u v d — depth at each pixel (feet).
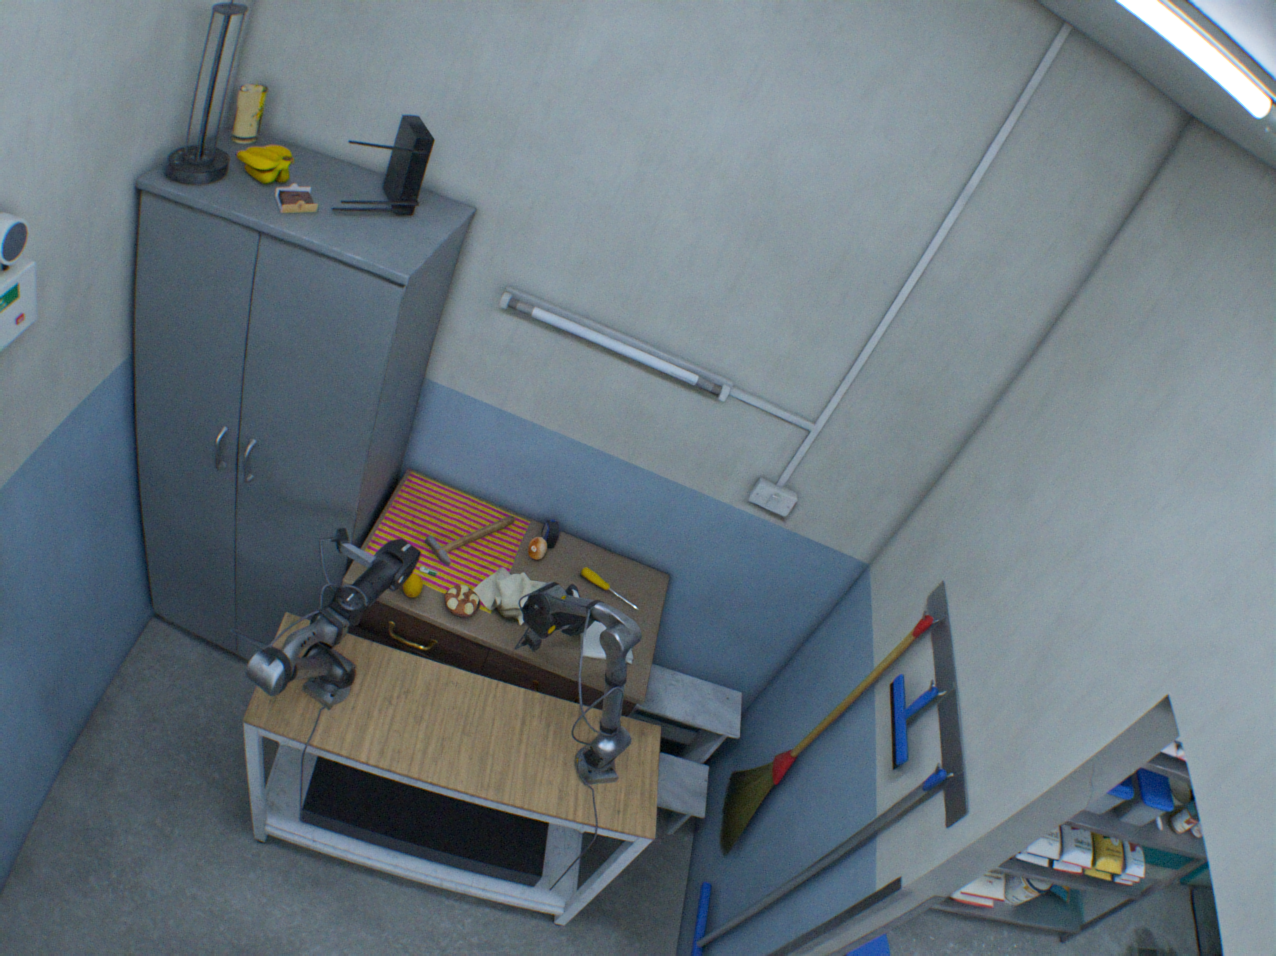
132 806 6.956
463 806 7.951
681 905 8.939
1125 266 5.321
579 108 5.648
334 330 5.601
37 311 4.368
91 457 5.972
